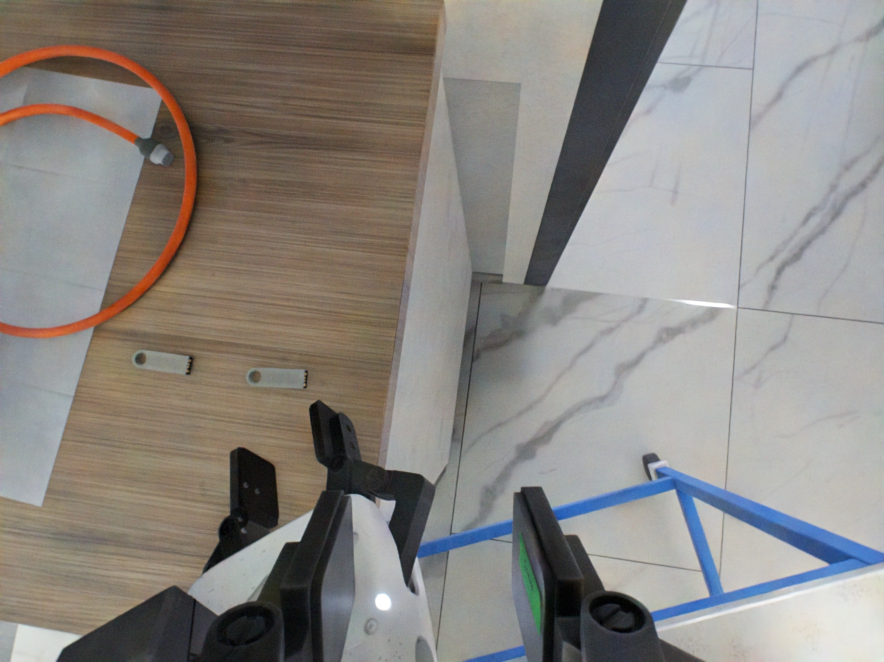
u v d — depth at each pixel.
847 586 0.450
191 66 0.371
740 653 0.450
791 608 0.451
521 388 1.215
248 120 0.363
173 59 0.373
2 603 0.333
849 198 1.215
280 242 0.350
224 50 0.371
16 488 0.342
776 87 1.260
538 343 1.225
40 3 0.387
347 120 0.357
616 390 1.199
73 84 0.376
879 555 0.478
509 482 1.191
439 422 0.811
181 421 0.340
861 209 1.209
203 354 0.344
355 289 0.342
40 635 1.225
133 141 0.356
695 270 1.220
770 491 1.148
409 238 0.345
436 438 0.794
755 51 1.275
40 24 0.385
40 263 0.361
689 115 1.267
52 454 0.343
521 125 0.528
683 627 0.456
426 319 0.536
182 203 0.352
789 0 1.285
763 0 1.290
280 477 0.330
